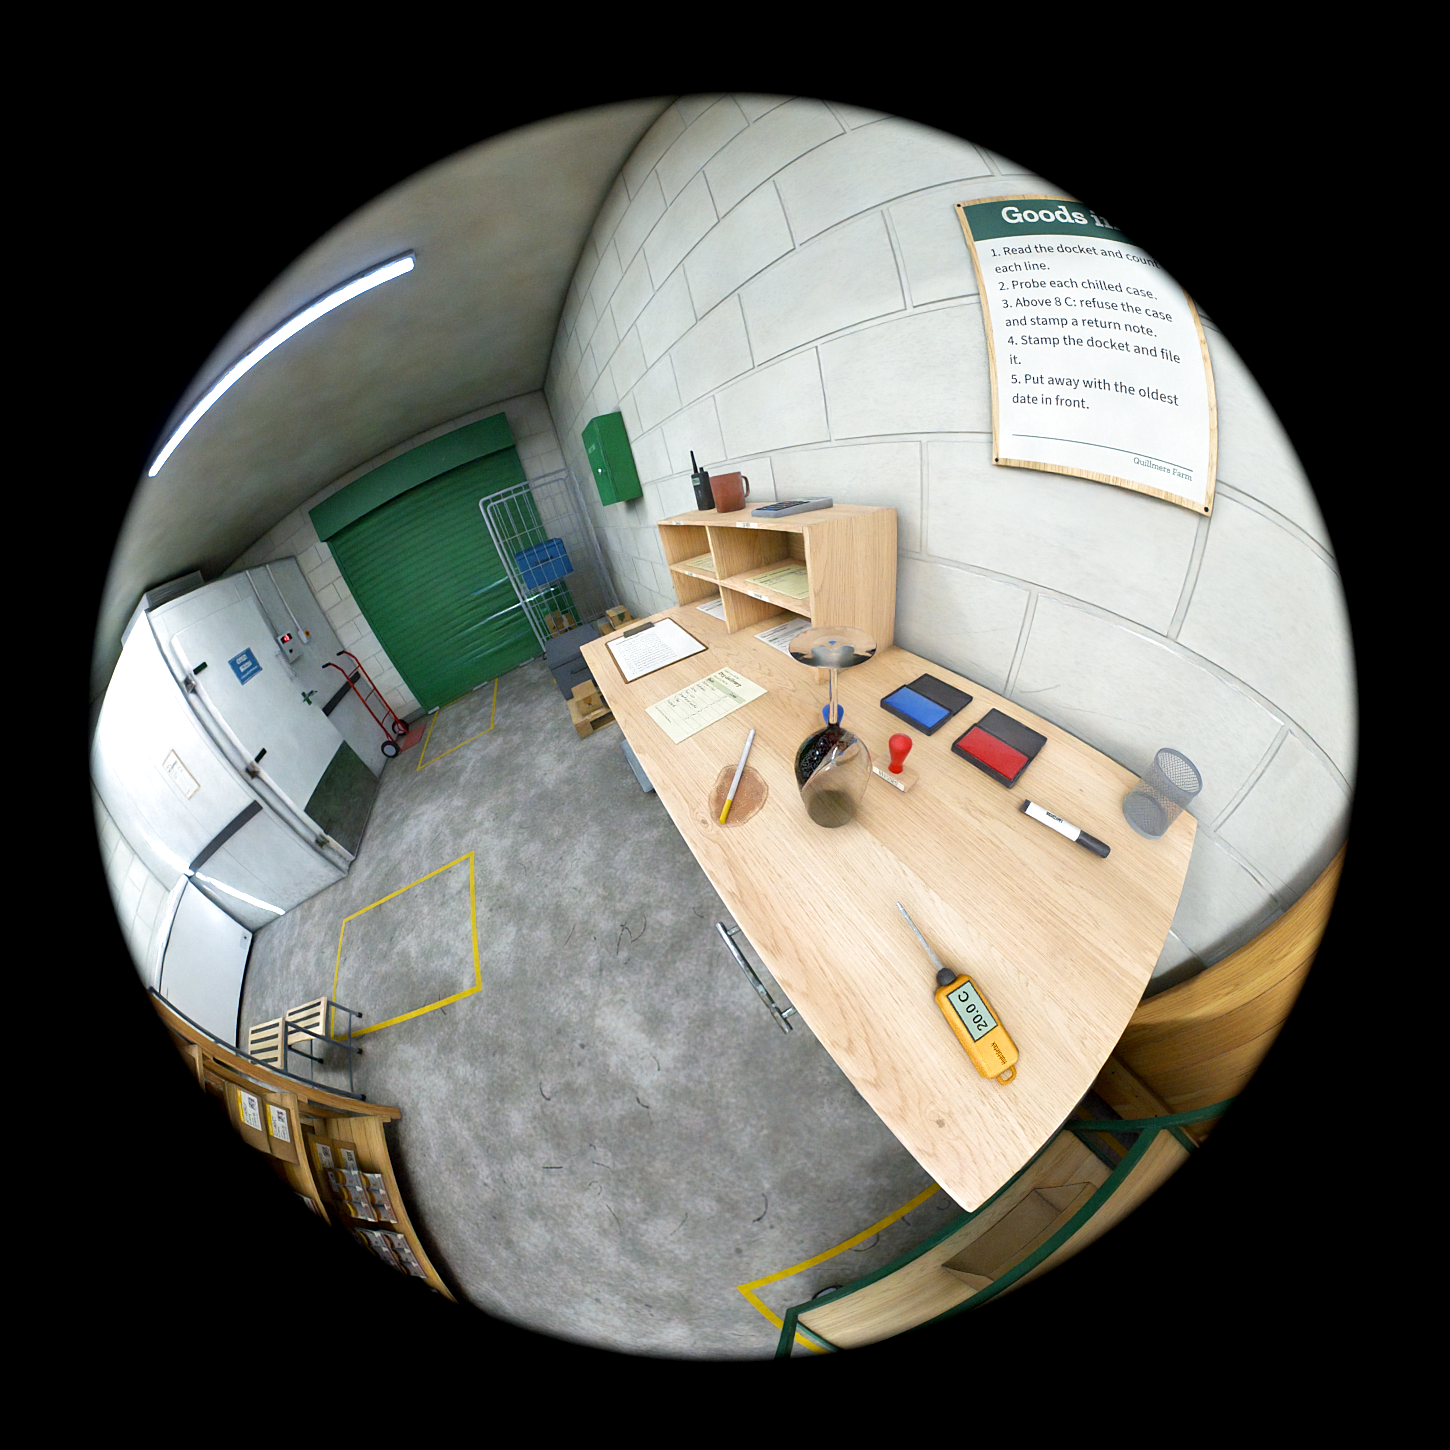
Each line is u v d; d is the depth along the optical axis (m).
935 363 0.341
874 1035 0.247
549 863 1.560
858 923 0.337
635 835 1.613
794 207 0.242
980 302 0.216
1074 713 0.441
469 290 0.690
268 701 1.320
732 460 0.918
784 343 0.523
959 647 0.611
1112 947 0.215
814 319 0.433
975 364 0.295
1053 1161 0.257
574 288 0.970
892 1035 0.243
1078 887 0.280
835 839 0.424
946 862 0.362
